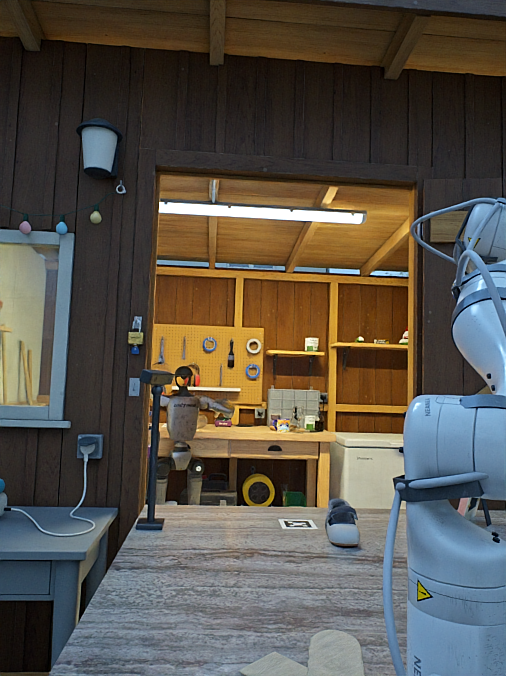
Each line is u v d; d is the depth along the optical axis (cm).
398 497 49.2
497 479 44.5
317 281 447.9
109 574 91.8
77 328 181.9
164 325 431.9
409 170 195.1
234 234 387.3
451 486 45.8
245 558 102.5
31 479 175.8
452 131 199.0
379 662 65.4
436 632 45.4
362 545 113.4
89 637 69.3
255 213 309.4
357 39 191.6
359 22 183.6
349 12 179.3
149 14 182.5
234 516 134.5
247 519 132.0
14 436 177.2
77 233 184.6
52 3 178.8
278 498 435.3
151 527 119.9
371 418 447.1
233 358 431.3
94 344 181.9
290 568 97.8
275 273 445.4
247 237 392.7
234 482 428.3
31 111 186.7
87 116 188.3
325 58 201.8
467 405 47.4
